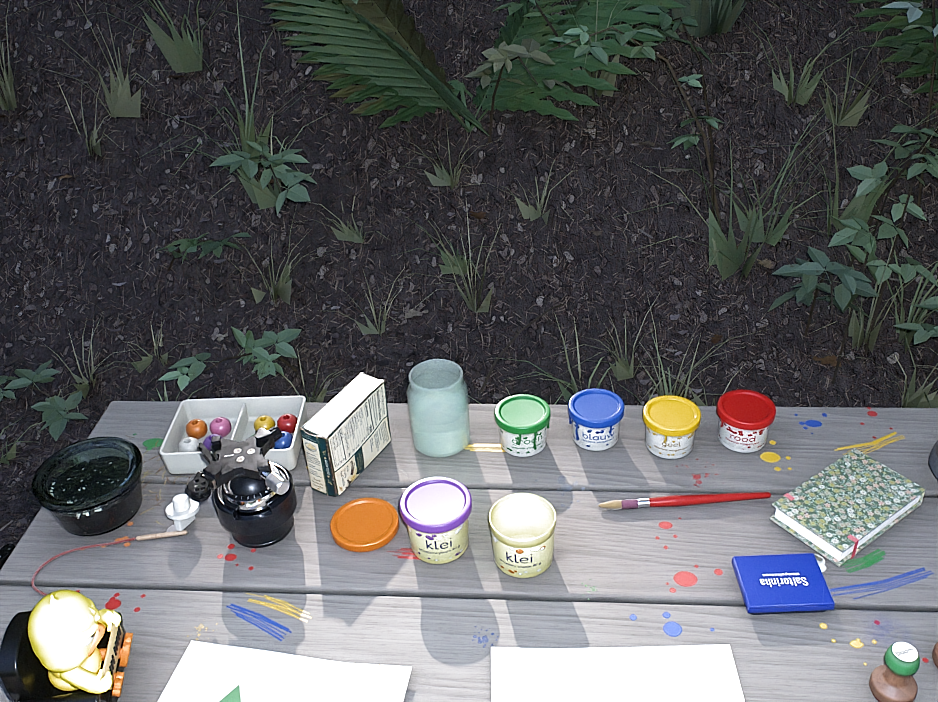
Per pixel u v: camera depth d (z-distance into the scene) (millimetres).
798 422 1050
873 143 2241
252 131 2354
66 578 910
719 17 2242
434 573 891
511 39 2291
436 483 913
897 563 872
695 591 857
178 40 2329
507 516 907
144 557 928
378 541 917
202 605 873
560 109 2191
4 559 1176
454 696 777
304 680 795
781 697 761
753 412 998
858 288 1961
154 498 1000
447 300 2281
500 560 879
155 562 922
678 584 865
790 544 899
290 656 816
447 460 1027
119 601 881
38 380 2121
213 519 968
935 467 929
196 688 794
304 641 832
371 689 783
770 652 797
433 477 918
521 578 880
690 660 793
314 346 2281
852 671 778
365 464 1015
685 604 854
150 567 916
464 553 911
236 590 893
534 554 860
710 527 923
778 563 858
